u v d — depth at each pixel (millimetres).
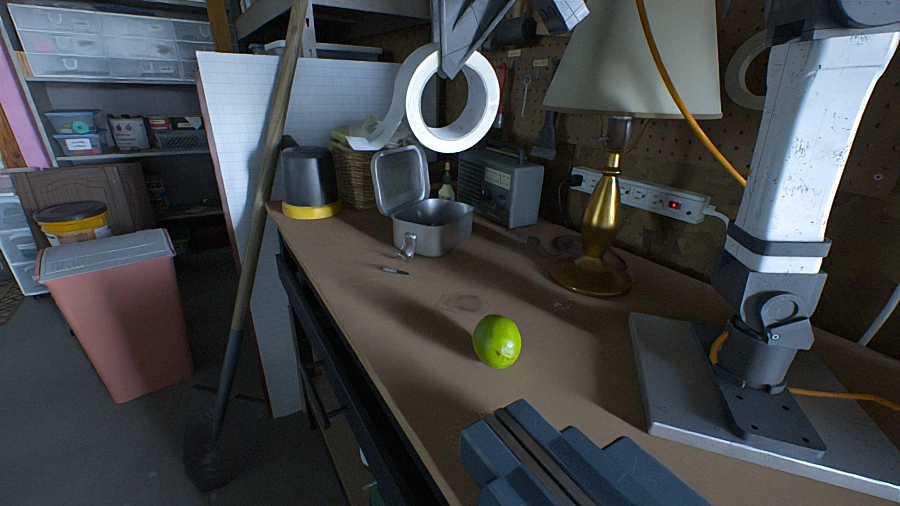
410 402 410
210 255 2558
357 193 980
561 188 1002
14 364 1618
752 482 337
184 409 1428
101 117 2225
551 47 914
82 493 1132
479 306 591
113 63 1938
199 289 2232
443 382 438
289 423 1384
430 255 744
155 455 1252
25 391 1484
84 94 2154
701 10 455
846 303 578
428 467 355
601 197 613
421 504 499
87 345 1298
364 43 1872
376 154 738
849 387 451
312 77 1106
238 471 1165
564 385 440
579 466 210
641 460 274
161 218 2328
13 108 2039
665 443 372
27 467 1200
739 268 390
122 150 2214
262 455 1264
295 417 1409
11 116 2046
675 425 370
